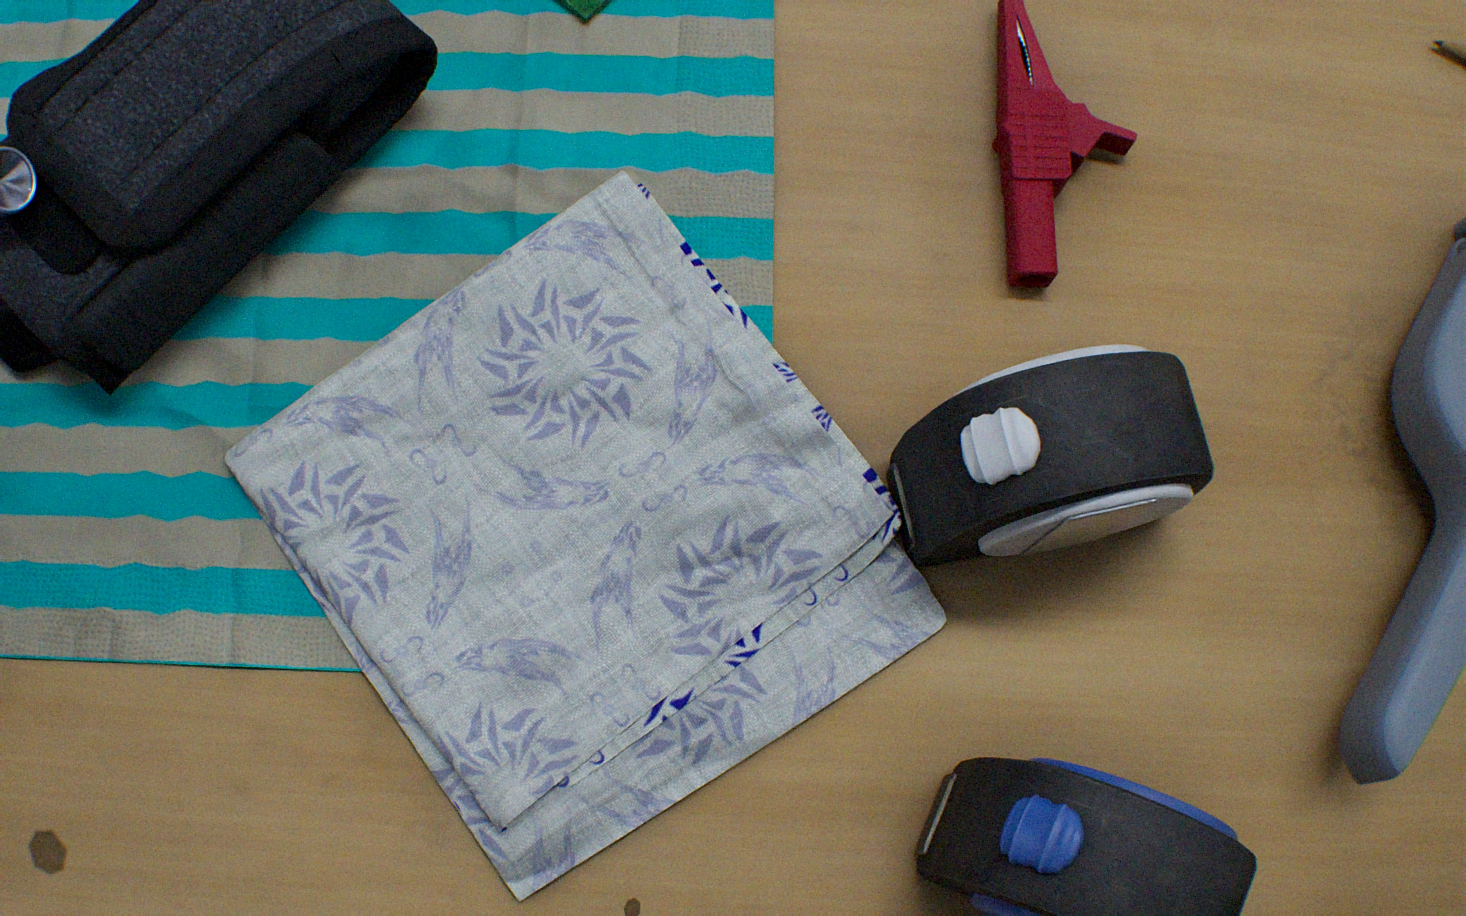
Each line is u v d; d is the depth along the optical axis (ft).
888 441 1.315
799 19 1.391
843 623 1.277
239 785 1.259
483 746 1.238
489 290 1.299
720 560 1.278
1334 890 1.241
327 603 1.276
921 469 1.197
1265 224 1.354
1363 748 1.171
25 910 1.238
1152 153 1.367
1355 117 1.376
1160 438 1.101
